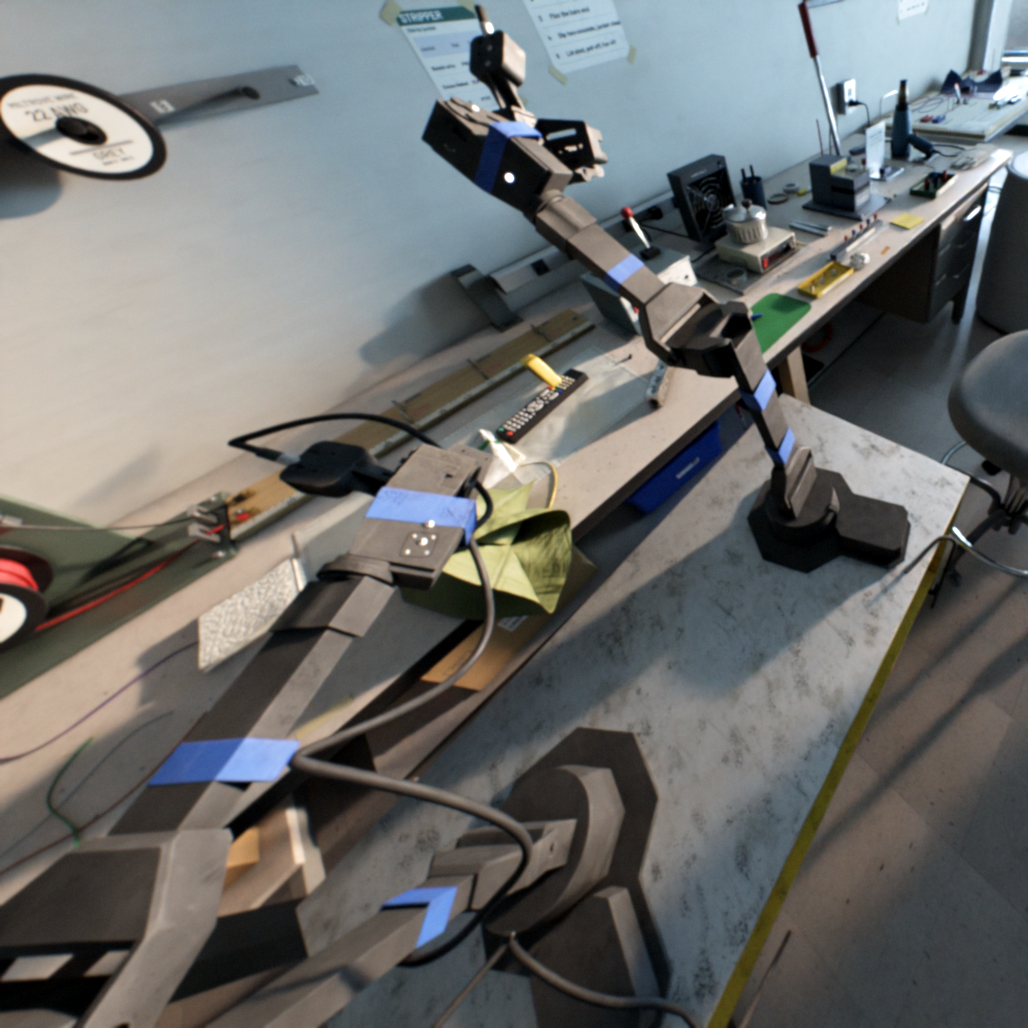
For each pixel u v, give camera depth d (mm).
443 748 989
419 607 572
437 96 842
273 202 737
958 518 1421
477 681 1011
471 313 1035
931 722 1054
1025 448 815
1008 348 1020
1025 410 883
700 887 465
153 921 185
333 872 502
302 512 707
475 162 395
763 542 729
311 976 263
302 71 696
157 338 700
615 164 1161
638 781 525
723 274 1122
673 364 465
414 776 956
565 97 1010
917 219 1233
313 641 272
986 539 1362
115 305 659
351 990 269
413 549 328
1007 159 1540
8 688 544
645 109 1165
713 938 439
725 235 1280
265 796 449
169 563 653
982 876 873
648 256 971
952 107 1921
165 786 223
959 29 2277
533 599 562
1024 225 1665
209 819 219
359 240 837
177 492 768
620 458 720
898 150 1619
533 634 1100
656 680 607
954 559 1175
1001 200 1746
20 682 548
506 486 701
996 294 1948
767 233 1141
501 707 603
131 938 181
